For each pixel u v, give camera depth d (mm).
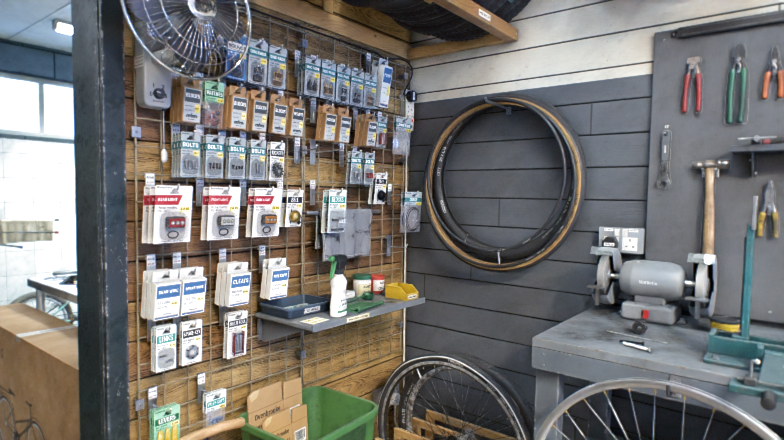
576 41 1886
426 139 2319
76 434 1629
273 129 1613
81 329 1450
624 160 1797
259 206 1536
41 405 1825
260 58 1570
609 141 1826
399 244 2360
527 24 2001
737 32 1564
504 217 2092
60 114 4473
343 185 2052
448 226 2184
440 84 2263
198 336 1450
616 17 1797
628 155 1788
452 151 2236
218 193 1421
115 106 1344
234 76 1505
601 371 1290
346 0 1750
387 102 2044
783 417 1062
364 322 2194
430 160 2127
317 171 1938
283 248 1831
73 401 1635
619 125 1803
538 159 1993
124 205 1374
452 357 1873
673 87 1677
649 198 1734
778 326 1542
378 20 2169
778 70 1491
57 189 4392
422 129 2331
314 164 1870
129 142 1392
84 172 1398
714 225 1619
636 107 1766
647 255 1744
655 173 1719
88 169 1381
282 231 1821
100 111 1333
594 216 1868
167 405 1410
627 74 1781
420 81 2329
